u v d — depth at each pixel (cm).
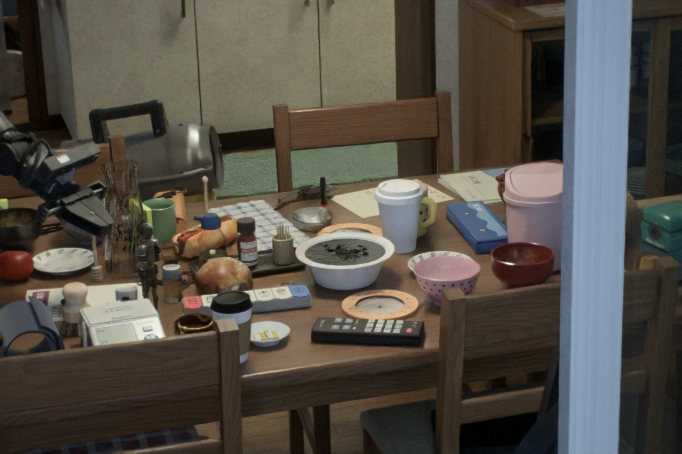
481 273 289.5
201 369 240.3
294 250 300.4
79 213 272.3
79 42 564.9
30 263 291.3
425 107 354.3
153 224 303.4
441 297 248.9
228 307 252.0
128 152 494.8
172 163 491.9
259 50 583.8
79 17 562.1
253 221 291.5
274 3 579.7
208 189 500.2
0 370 232.1
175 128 497.6
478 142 422.9
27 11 627.9
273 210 323.8
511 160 401.3
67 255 301.6
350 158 581.8
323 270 281.4
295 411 369.3
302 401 263.1
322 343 263.1
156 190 496.4
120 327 258.6
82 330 251.4
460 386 253.6
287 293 277.2
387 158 581.1
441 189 333.6
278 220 317.6
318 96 595.7
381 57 597.6
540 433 154.7
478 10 408.2
